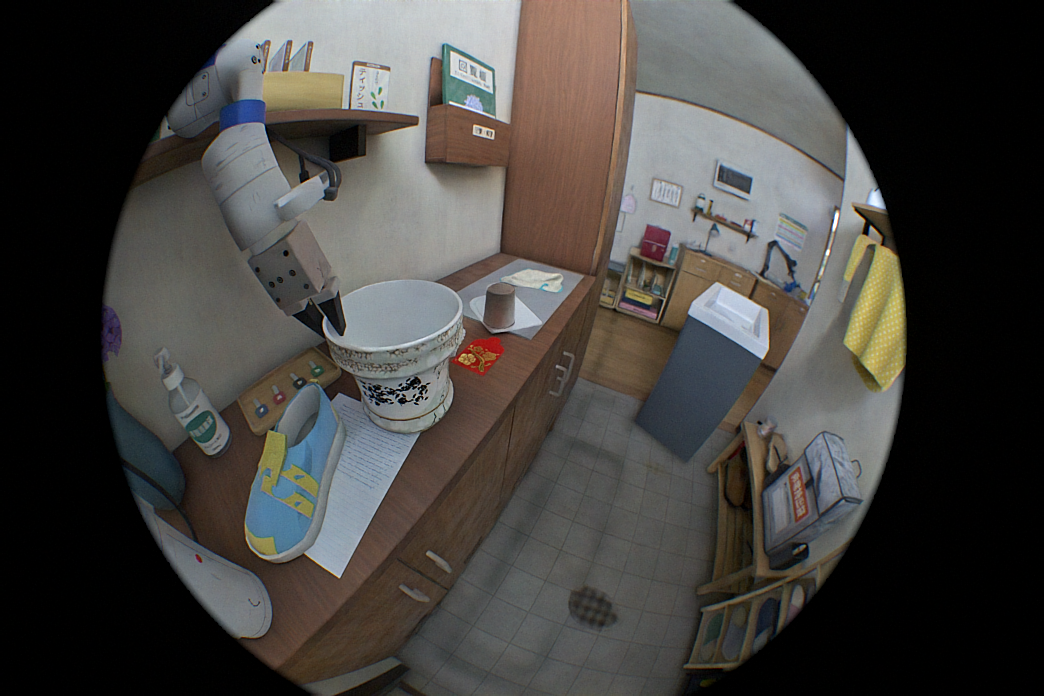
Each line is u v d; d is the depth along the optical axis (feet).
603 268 3.766
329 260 1.502
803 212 4.819
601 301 9.687
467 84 1.707
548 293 2.495
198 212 0.614
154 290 0.487
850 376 1.559
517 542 3.164
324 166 0.618
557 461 4.403
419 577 1.098
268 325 1.222
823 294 2.507
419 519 0.823
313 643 0.323
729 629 1.069
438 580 1.490
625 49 1.557
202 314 0.798
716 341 3.414
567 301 2.417
